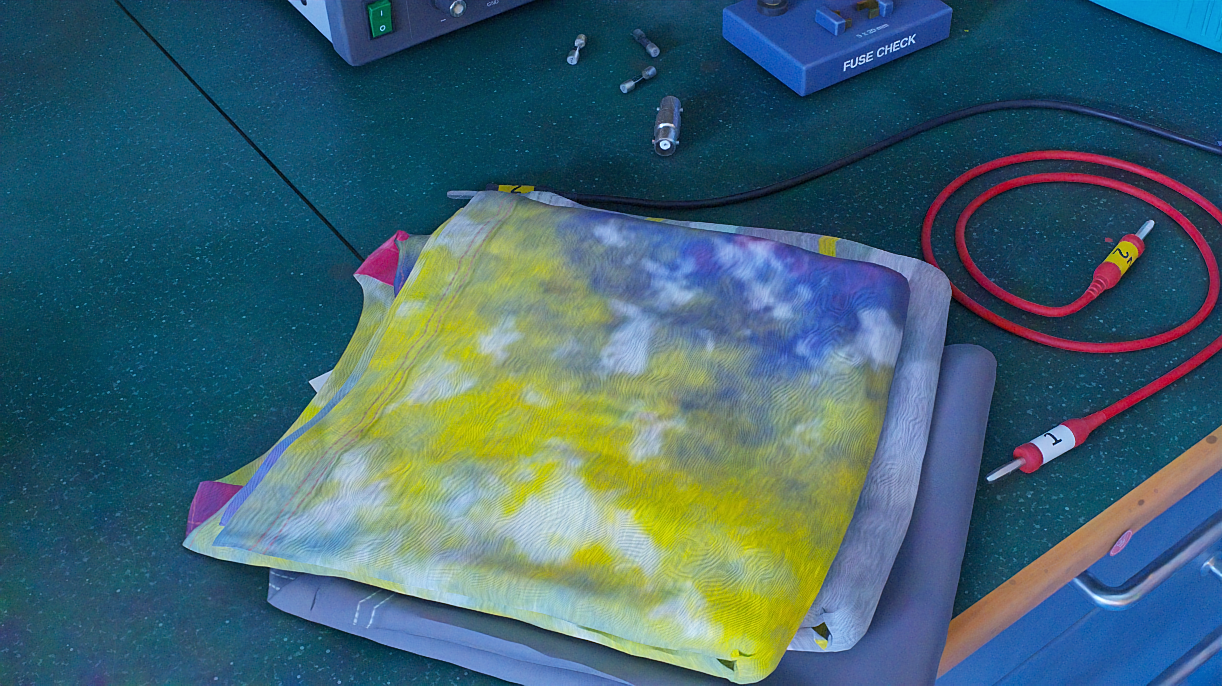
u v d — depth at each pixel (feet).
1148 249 1.928
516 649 1.443
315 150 2.156
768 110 2.188
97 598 1.573
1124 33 2.310
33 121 2.242
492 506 1.529
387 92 2.260
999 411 1.726
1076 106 2.150
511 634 1.456
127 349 1.859
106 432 1.754
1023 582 1.548
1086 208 1.994
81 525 1.649
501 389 1.669
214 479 1.693
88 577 1.595
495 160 2.121
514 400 1.651
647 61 2.296
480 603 1.475
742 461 1.584
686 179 2.072
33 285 1.957
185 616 1.552
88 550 1.622
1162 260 1.911
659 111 2.139
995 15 2.360
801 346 1.685
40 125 2.233
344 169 2.119
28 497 1.682
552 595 1.431
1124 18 2.342
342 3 2.190
